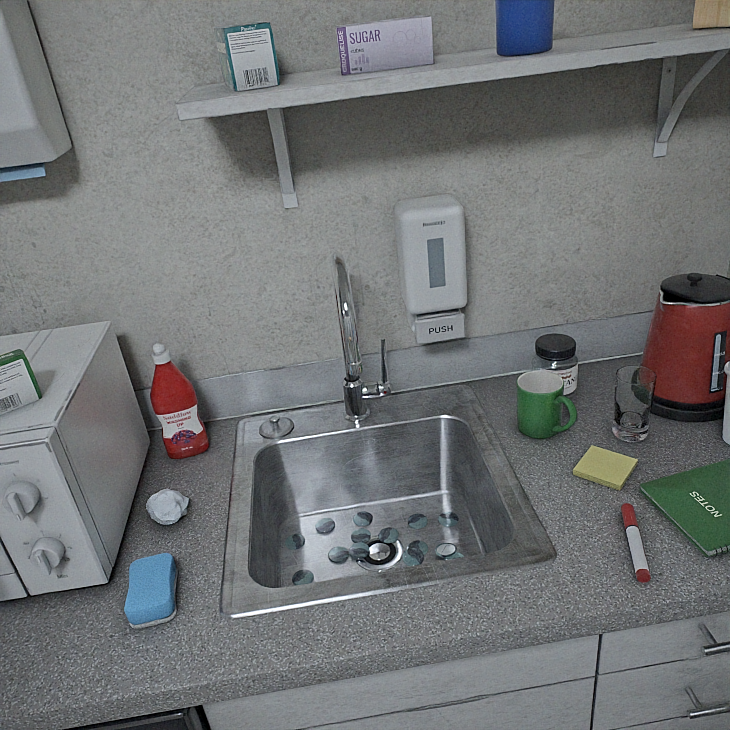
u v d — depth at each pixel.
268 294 1.207
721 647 0.880
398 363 1.300
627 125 1.137
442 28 1.031
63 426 0.859
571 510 0.983
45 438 0.813
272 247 1.166
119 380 1.113
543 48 0.882
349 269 1.203
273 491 1.242
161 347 1.114
